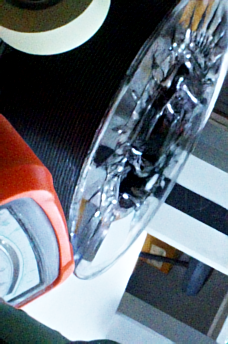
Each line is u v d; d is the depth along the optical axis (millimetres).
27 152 226
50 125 377
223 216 687
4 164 217
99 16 322
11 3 320
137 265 3223
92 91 372
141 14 384
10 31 308
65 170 383
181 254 3246
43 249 259
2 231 234
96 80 372
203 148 680
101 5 319
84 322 790
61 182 387
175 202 697
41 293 290
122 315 904
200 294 3484
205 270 2582
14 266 262
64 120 376
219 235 695
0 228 232
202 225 697
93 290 761
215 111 2348
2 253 247
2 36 321
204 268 2547
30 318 151
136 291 3590
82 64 373
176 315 3564
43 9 309
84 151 376
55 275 284
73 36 317
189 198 691
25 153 224
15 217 247
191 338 914
